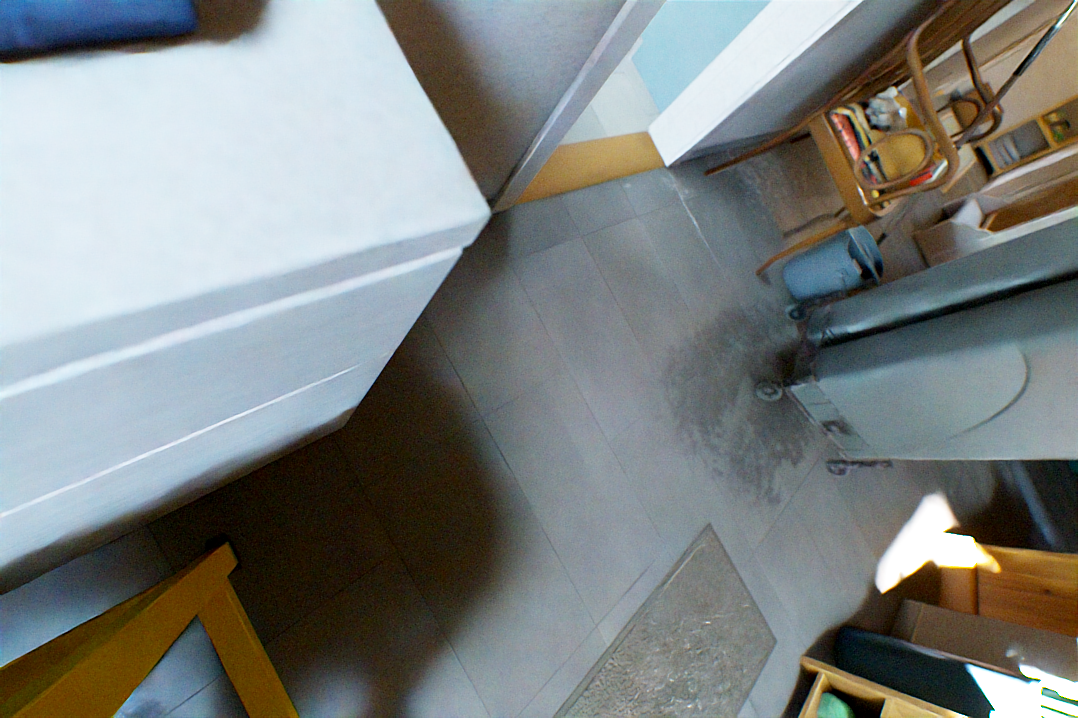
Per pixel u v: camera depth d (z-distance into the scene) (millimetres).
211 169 96
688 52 1528
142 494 316
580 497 1072
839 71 1644
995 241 2584
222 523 716
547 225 1252
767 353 1649
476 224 133
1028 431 1088
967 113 4528
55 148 83
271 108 106
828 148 1397
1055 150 4307
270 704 537
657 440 1250
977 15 1439
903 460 1977
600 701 954
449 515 902
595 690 955
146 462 219
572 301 1225
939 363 1105
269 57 109
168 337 105
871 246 1796
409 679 791
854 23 1233
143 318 88
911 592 1721
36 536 261
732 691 1144
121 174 87
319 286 117
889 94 1491
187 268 89
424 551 860
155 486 311
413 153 123
